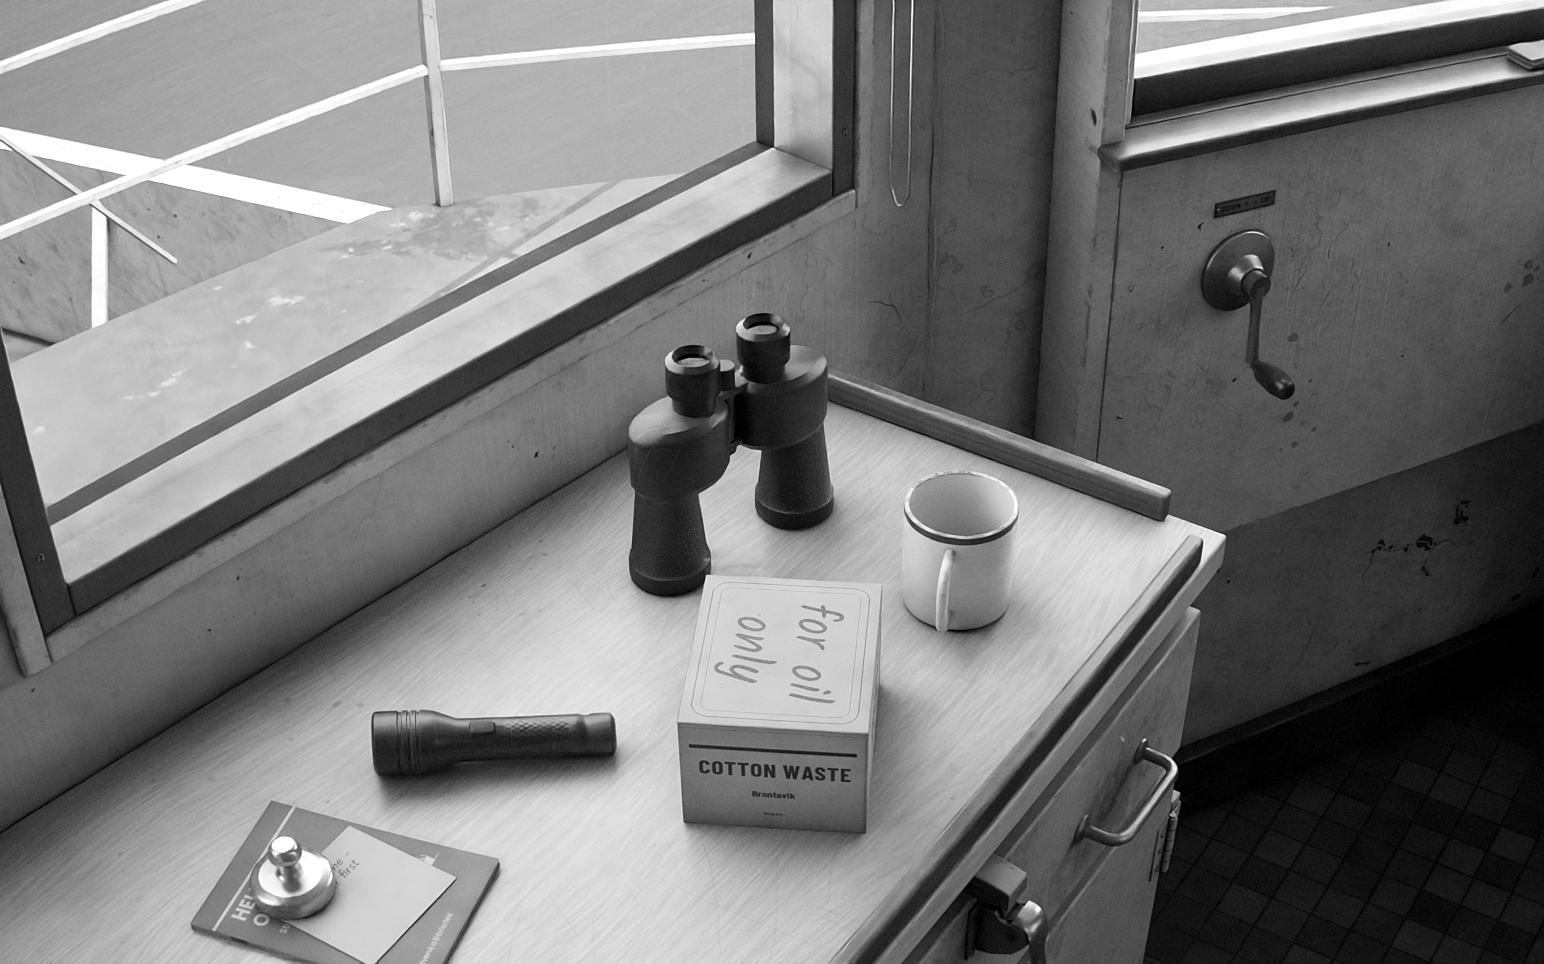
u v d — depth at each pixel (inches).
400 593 59.31
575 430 63.32
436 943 47.92
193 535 52.36
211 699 55.50
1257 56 74.96
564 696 55.66
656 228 64.48
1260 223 77.27
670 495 57.36
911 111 65.98
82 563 50.34
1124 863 64.61
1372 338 84.00
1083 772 57.03
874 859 50.63
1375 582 98.95
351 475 55.99
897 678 56.28
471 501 60.88
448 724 52.51
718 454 57.70
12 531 47.37
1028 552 60.89
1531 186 83.66
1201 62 74.27
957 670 56.54
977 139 72.88
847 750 49.67
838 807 50.86
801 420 59.40
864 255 71.57
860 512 62.55
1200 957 92.93
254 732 54.28
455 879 49.67
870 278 72.42
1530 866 96.88
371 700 55.44
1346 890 96.14
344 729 54.45
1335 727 102.59
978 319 77.58
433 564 60.66
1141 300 76.58
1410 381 86.76
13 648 49.13
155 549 51.48
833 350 72.45
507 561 60.58
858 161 68.47
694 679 50.92
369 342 59.01
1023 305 78.23
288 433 55.16
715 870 50.32
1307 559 95.24
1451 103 78.59
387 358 58.27
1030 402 81.21
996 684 56.04
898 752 53.84
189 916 48.61
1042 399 80.72
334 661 56.78
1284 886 96.52
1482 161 81.31
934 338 77.10
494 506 61.78
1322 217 78.67
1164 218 74.84
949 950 52.26
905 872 50.25
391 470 57.68
